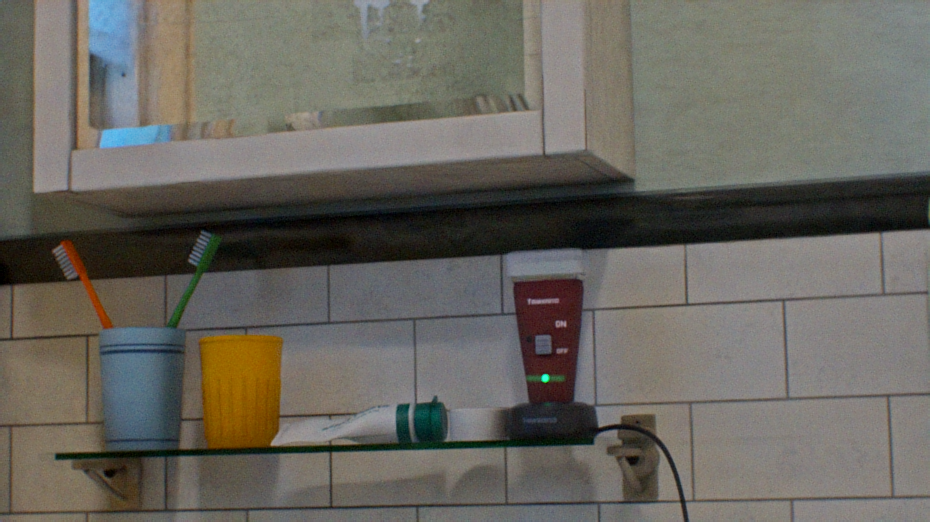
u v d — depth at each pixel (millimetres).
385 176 1484
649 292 1521
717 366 1497
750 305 1494
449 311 1574
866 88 1495
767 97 1519
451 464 1559
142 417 1547
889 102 1488
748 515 1477
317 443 1599
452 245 1575
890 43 1492
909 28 1489
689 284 1511
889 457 1448
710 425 1494
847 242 1475
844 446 1459
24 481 1684
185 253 1647
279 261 1624
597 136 1421
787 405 1477
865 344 1462
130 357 1549
